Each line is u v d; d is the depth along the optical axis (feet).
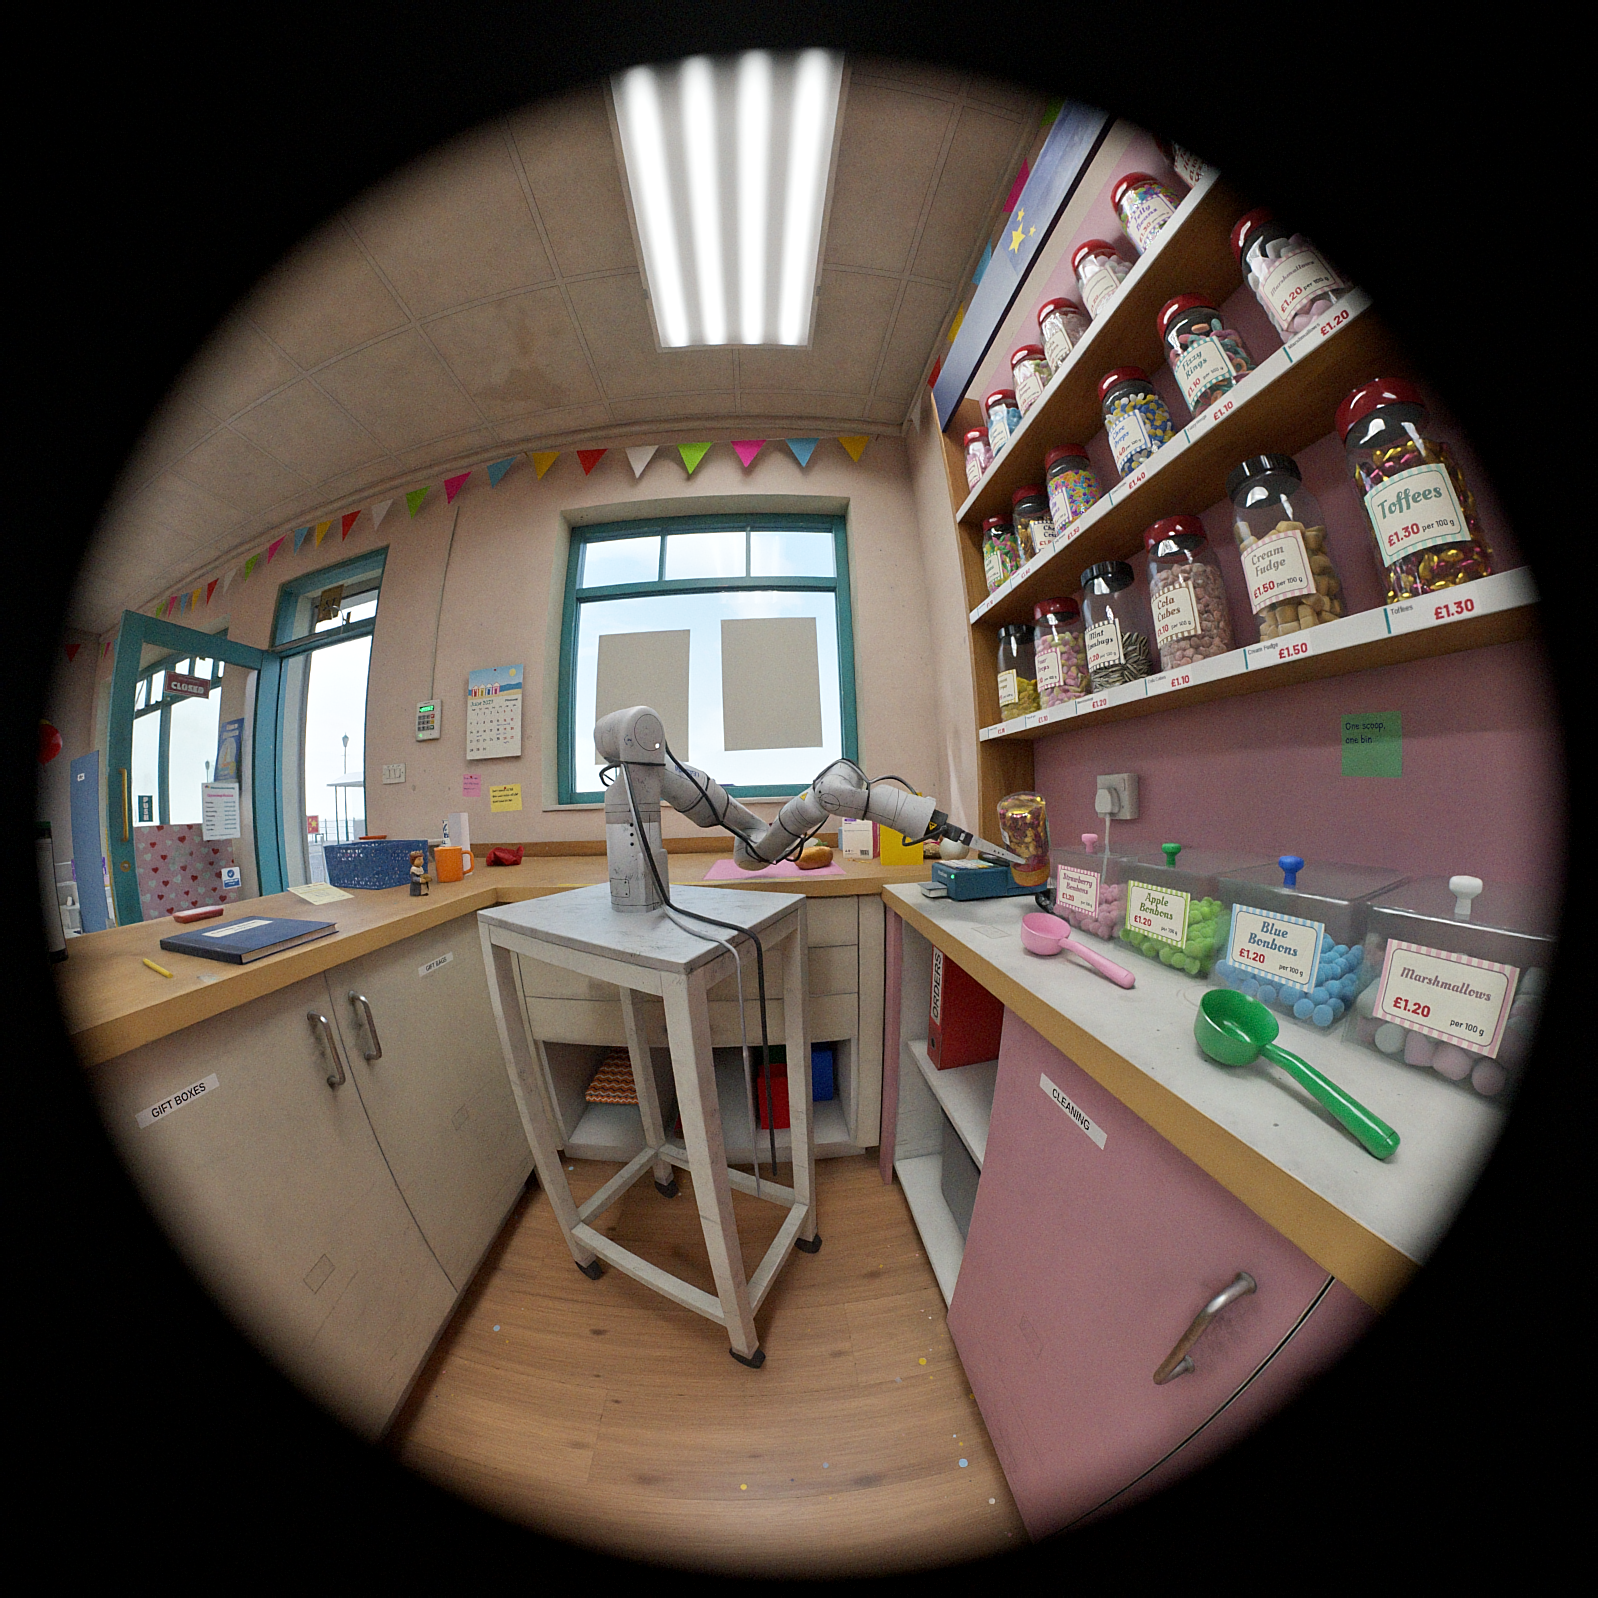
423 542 4.749
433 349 2.774
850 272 2.835
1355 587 0.837
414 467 4.567
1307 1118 0.461
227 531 3.694
